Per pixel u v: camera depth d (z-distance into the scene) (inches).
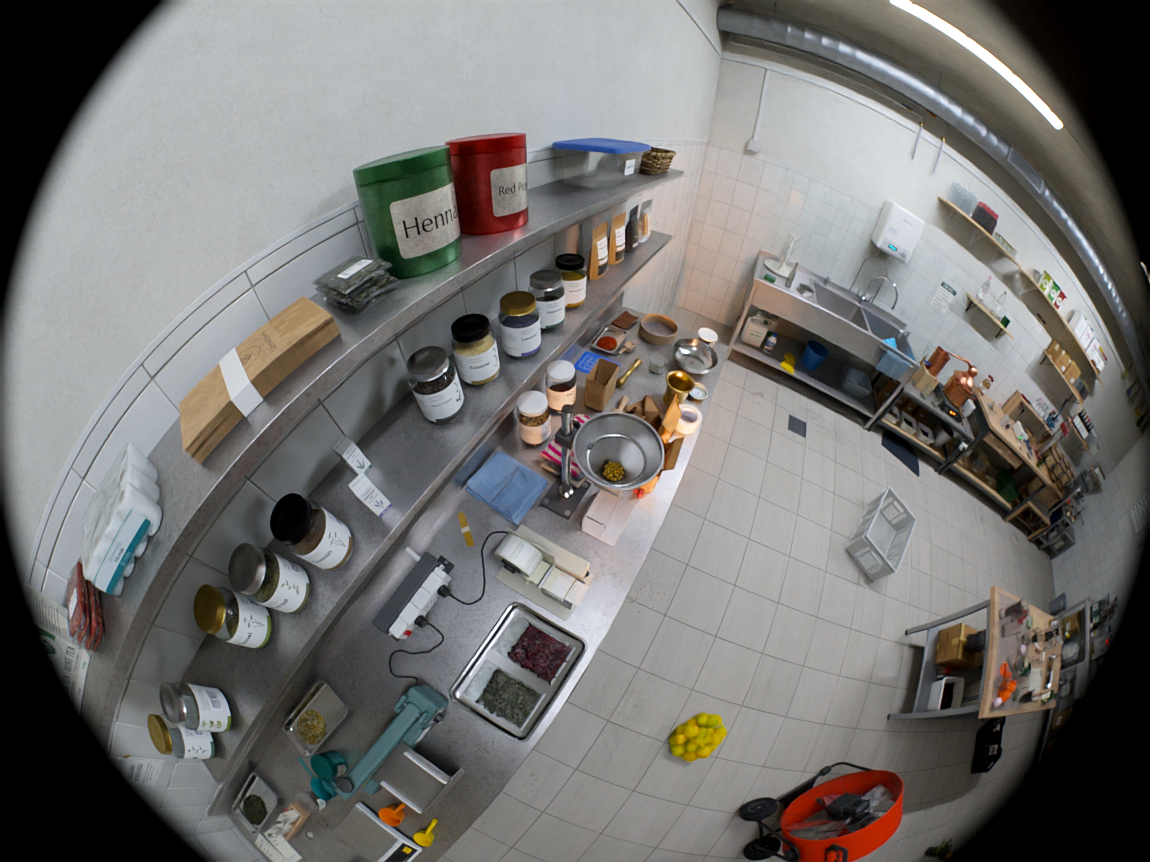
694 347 61.49
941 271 61.06
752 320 105.23
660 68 36.48
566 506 40.98
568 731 45.20
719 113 73.78
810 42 34.20
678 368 58.69
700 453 89.22
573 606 32.89
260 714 8.70
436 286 15.52
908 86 25.75
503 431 46.15
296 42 5.07
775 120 66.05
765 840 19.56
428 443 24.23
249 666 10.65
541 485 42.12
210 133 4.81
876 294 83.24
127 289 4.37
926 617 49.72
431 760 19.72
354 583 17.06
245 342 11.13
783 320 114.18
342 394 21.02
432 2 8.81
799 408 102.03
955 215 45.96
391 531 19.48
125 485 4.20
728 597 63.72
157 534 5.34
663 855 22.63
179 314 7.90
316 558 14.93
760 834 20.73
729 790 32.98
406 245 14.71
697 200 100.96
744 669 52.35
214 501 7.47
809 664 50.51
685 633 58.96
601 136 34.74
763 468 86.26
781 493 81.01
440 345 29.09
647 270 80.67
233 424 9.19
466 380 27.55
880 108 41.73
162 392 7.99
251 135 6.98
